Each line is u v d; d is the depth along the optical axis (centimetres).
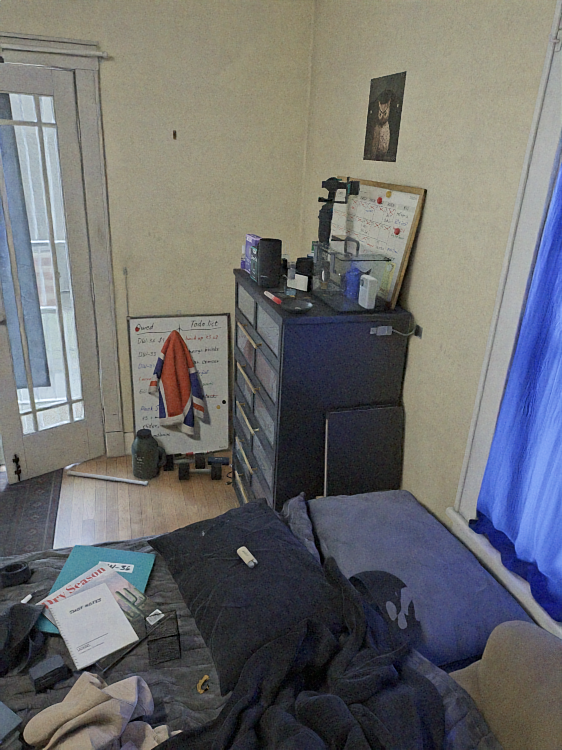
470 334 169.4
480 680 117.5
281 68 279.2
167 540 160.4
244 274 245.2
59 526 270.8
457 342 176.2
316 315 189.9
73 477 310.3
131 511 284.2
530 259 140.9
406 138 198.0
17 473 298.3
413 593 141.1
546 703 103.4
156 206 287.3
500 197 152.6
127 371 316.7
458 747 108.6
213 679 129.0
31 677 123.8
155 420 325.4
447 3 170.1
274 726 108.5
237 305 257.8
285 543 149.7
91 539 263.1
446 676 119.1
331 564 137.9
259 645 124.0
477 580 145.8
